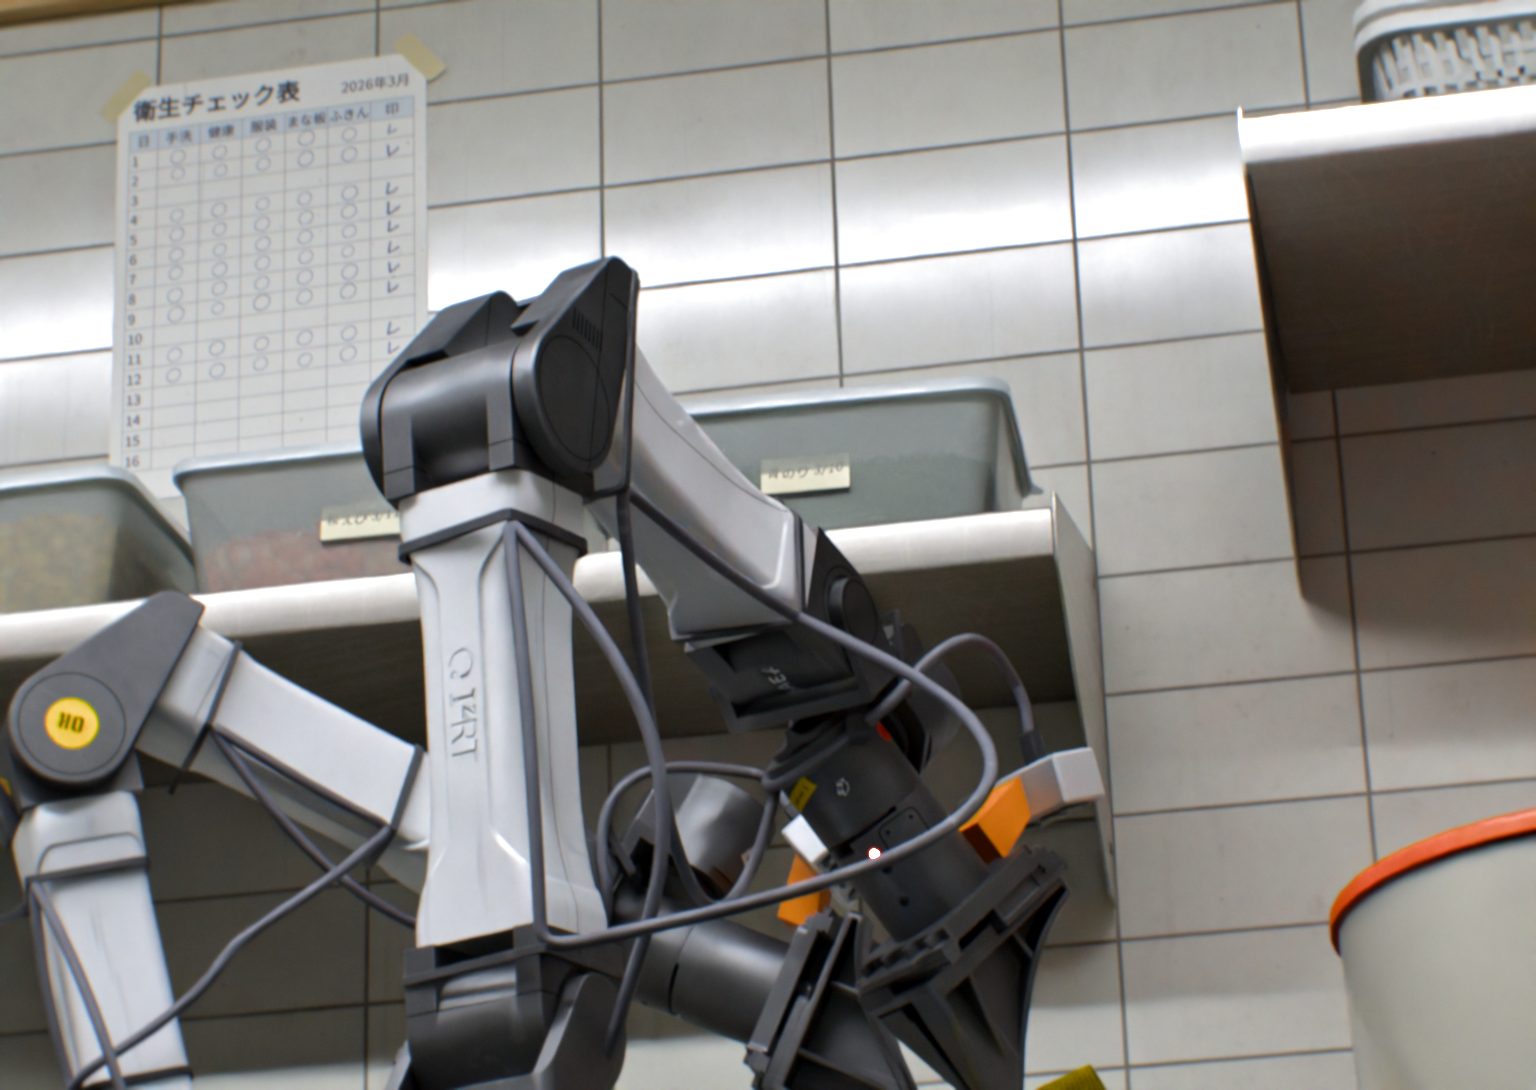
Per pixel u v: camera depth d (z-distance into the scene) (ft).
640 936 5.333
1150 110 8.365
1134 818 7.799
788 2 8.624
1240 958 7.655
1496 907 6.043
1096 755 7.634
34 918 6.607
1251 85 8.343
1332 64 8.326
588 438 5.658
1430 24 7.386
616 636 7.549
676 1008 6.922
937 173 8.403
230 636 7.499
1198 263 8.214
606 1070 5.358
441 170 8.630
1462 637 7.811
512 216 8.555
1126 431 8.105
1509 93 7.130
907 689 6.320
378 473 5.692
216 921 8.078
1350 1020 6.383
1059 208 8.320
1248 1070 7.572
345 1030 7.939
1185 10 8.437
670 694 7.832
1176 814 7.786
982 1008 6.339
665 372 8.349
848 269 8.359
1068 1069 7.637
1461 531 7.893
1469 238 7.465
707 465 6.089
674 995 6.906
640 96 8.606
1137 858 7.767
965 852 6.377
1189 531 7.999
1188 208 8.265
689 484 6.027
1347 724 7.789
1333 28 8.357
